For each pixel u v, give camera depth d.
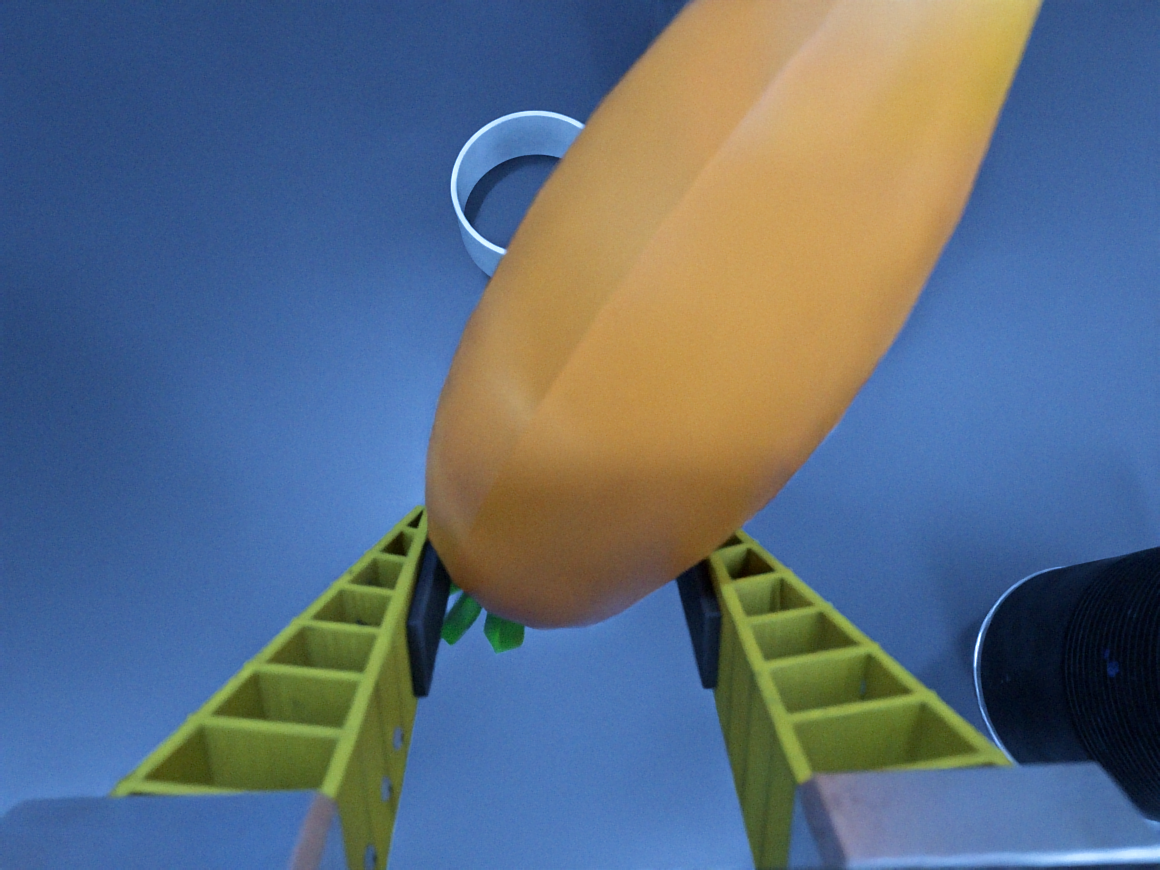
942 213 0.072
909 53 0.063
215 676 0.377
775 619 0.102
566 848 0.361
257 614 0.383
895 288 0.075
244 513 0.395
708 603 0.111
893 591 0.388
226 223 0.430
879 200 0.068
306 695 0.093
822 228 0.069
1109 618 0.289
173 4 0.462
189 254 0.426
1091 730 0.295
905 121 0.065
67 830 0.066
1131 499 0.399
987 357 0.416
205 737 0.085
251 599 0.385
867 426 0.407
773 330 0.074
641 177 0.073
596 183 0.076
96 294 0.421
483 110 0.447
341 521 0.394
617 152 0.075
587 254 0.078
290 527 0.393
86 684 0.376
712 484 0.087
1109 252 0.430
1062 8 0.465
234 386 0.409
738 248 0.070
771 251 0.070
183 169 0.438
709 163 0.069
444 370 0.412
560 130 0.417
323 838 0.067
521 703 0.375
